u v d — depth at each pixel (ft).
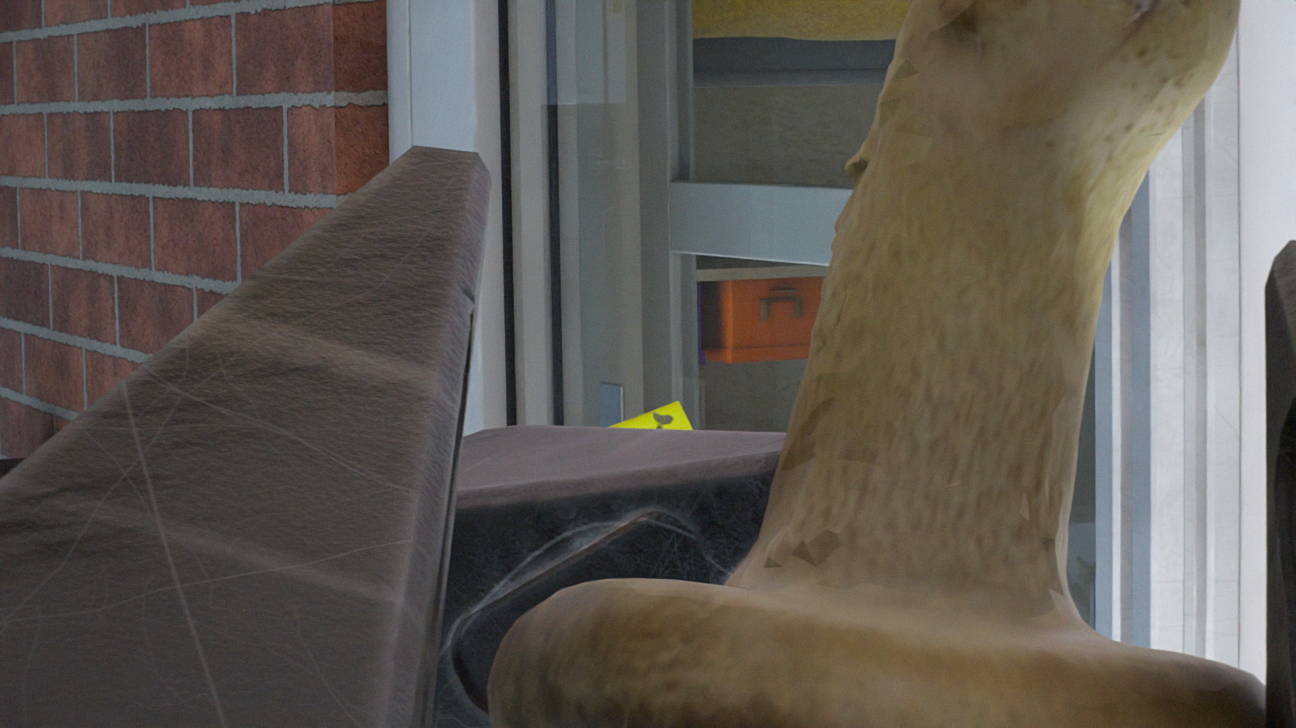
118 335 8.009
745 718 0.453
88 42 8.152
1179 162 2.711
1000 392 0.487
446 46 6.089
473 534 0.664
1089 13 0.476
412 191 0.485
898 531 0.484
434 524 0.415
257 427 0.426
